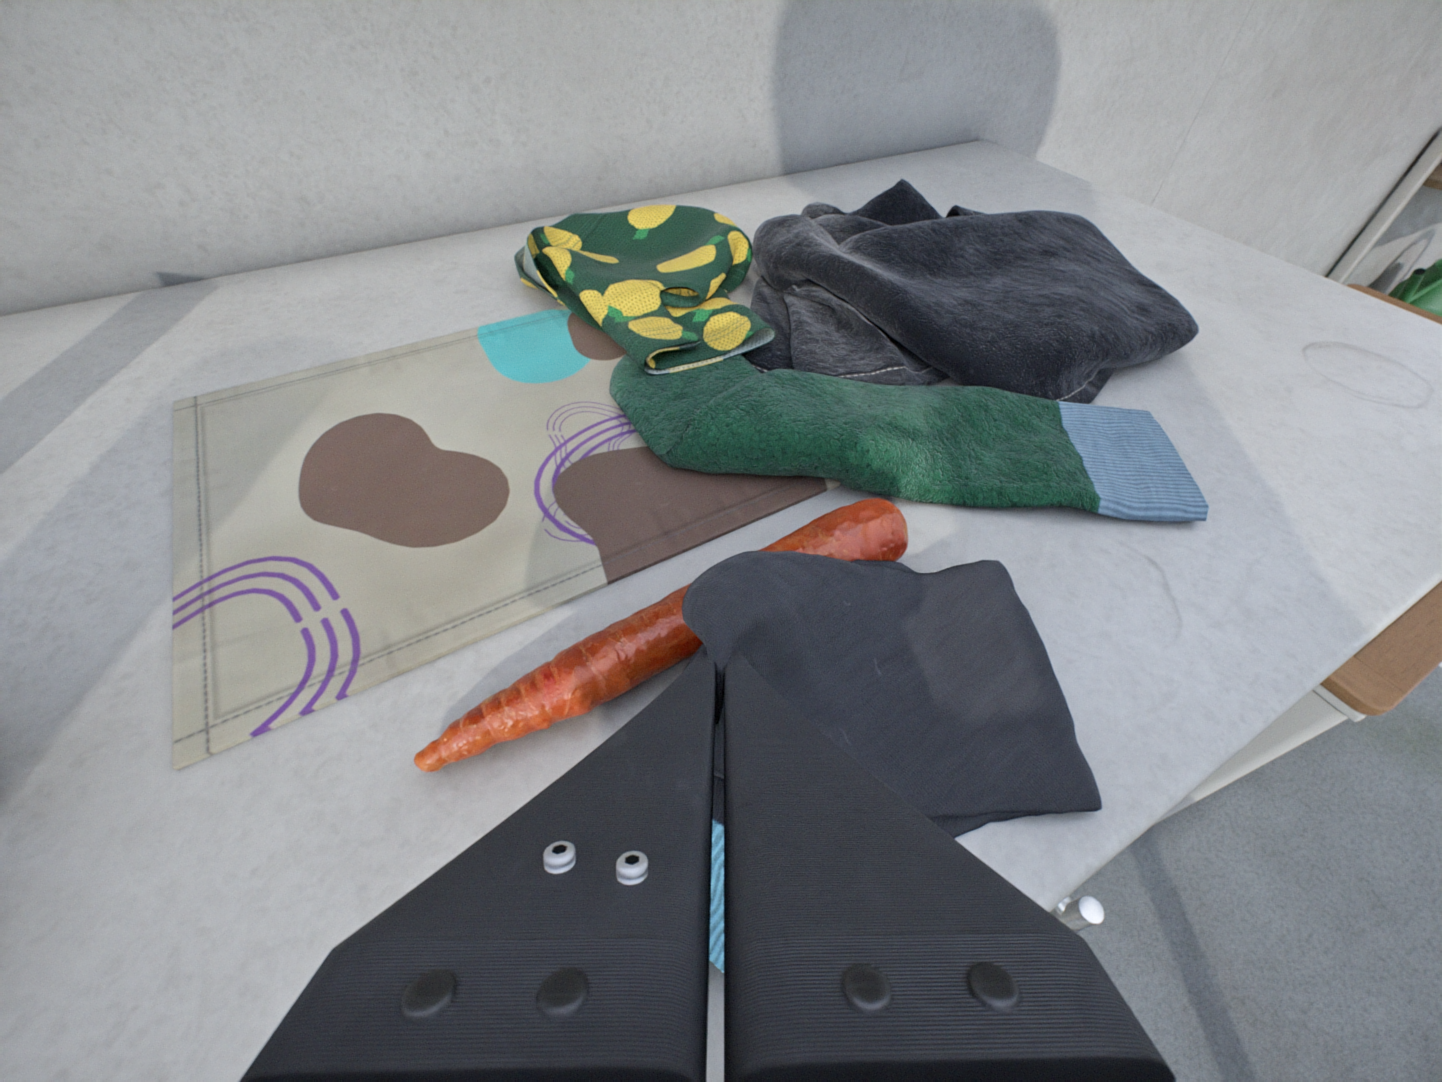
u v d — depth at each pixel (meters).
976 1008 0.054
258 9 0.298
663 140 0.433
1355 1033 0.723
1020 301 0.307
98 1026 0.133
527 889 0.067
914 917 0.064
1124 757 0.180
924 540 0.235
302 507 0.233
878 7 0.447
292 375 0.288
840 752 0.099
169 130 0.309
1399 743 0.967
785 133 0.475
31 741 0.173
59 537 0.222
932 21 0.475
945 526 0.240
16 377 0.284
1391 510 0.254
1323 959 0.771
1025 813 0.167
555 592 0.210
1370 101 0.896
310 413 0.270
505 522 0.231
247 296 0.339
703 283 0.324
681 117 0.429
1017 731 0.176
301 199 0.354
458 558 0.219
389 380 0.288
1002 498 0.242
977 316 0.297
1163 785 0.175
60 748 0.172
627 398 0.272
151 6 0.281
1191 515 0.241
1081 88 0.597
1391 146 1.030
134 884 0.151
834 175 0.494
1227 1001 0.740
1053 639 0.207
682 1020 0.054
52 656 0.191
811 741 0.102
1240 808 0.892
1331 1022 0.729
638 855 0.070
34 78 0.278
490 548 0.222
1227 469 0.268
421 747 0.176
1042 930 0.062
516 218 0.418
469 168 0.385
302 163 0.343
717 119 0.442
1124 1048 0.051
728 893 0.071
